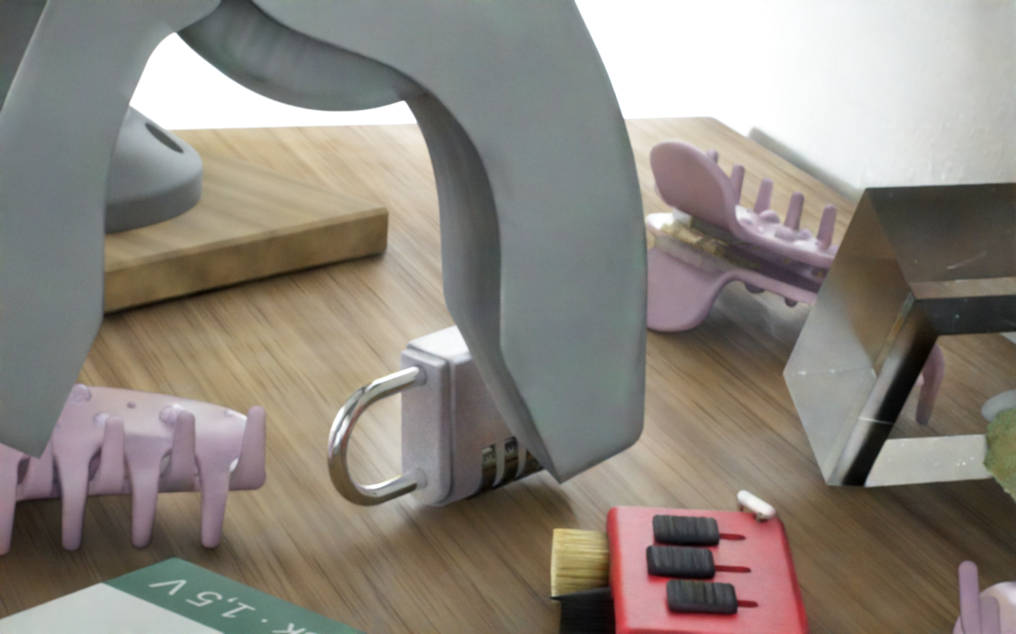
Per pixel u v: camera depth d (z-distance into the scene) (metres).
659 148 0.776
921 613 0.600
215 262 0.780
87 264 0.456
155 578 0.550
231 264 0.784
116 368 0.718
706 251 0.767
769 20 1.002
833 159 0.959
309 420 0.690
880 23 0.922
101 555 0.603
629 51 1.126
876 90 0.927
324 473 0.657
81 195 0.453
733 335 0.774
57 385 0.462
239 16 0.463
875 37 0.926
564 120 0.462
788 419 0.712
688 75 1.072
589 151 0.464
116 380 0.710
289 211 0.813
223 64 0.465
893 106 0.916
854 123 0.943
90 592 0.541
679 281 0.773
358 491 0.620
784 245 0.757
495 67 0.458
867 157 0.935
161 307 0.768
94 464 0.609
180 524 0.622
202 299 0.777
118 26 0.449
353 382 0.719
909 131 0.907
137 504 0.599
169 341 0.741
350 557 0.610
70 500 0.594
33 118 0.449
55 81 0.448
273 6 0.452
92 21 0.448
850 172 0.948
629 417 0.479
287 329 0.756
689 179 0.768
